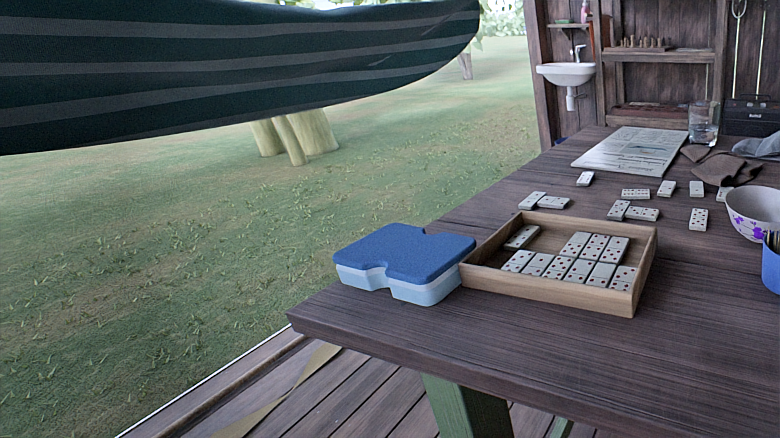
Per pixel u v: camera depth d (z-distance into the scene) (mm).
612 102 2346
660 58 1777
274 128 2796
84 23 664
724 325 309
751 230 405
